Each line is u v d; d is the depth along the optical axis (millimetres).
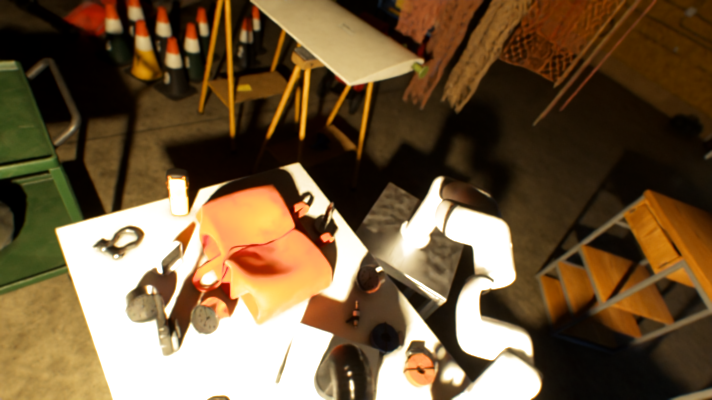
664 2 6210
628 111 6091
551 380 2149
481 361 2086
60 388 1421
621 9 6671
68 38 2814
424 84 2755
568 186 3756
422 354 972
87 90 2515
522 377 594
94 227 946
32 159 1138
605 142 4866
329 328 966
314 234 1156
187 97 2797
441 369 989
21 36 2663
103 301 837
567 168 4016
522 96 5020
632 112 6125
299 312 969
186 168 2337
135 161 2247
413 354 969
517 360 619
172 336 755
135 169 2208
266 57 3558
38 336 1508
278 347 892
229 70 2187
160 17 2757
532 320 2409
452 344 2099
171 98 2711
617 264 2319
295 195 1241
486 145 3783
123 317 828
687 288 3217
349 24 1866
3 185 1648
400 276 1303
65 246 891
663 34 6341
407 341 1012
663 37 6353
